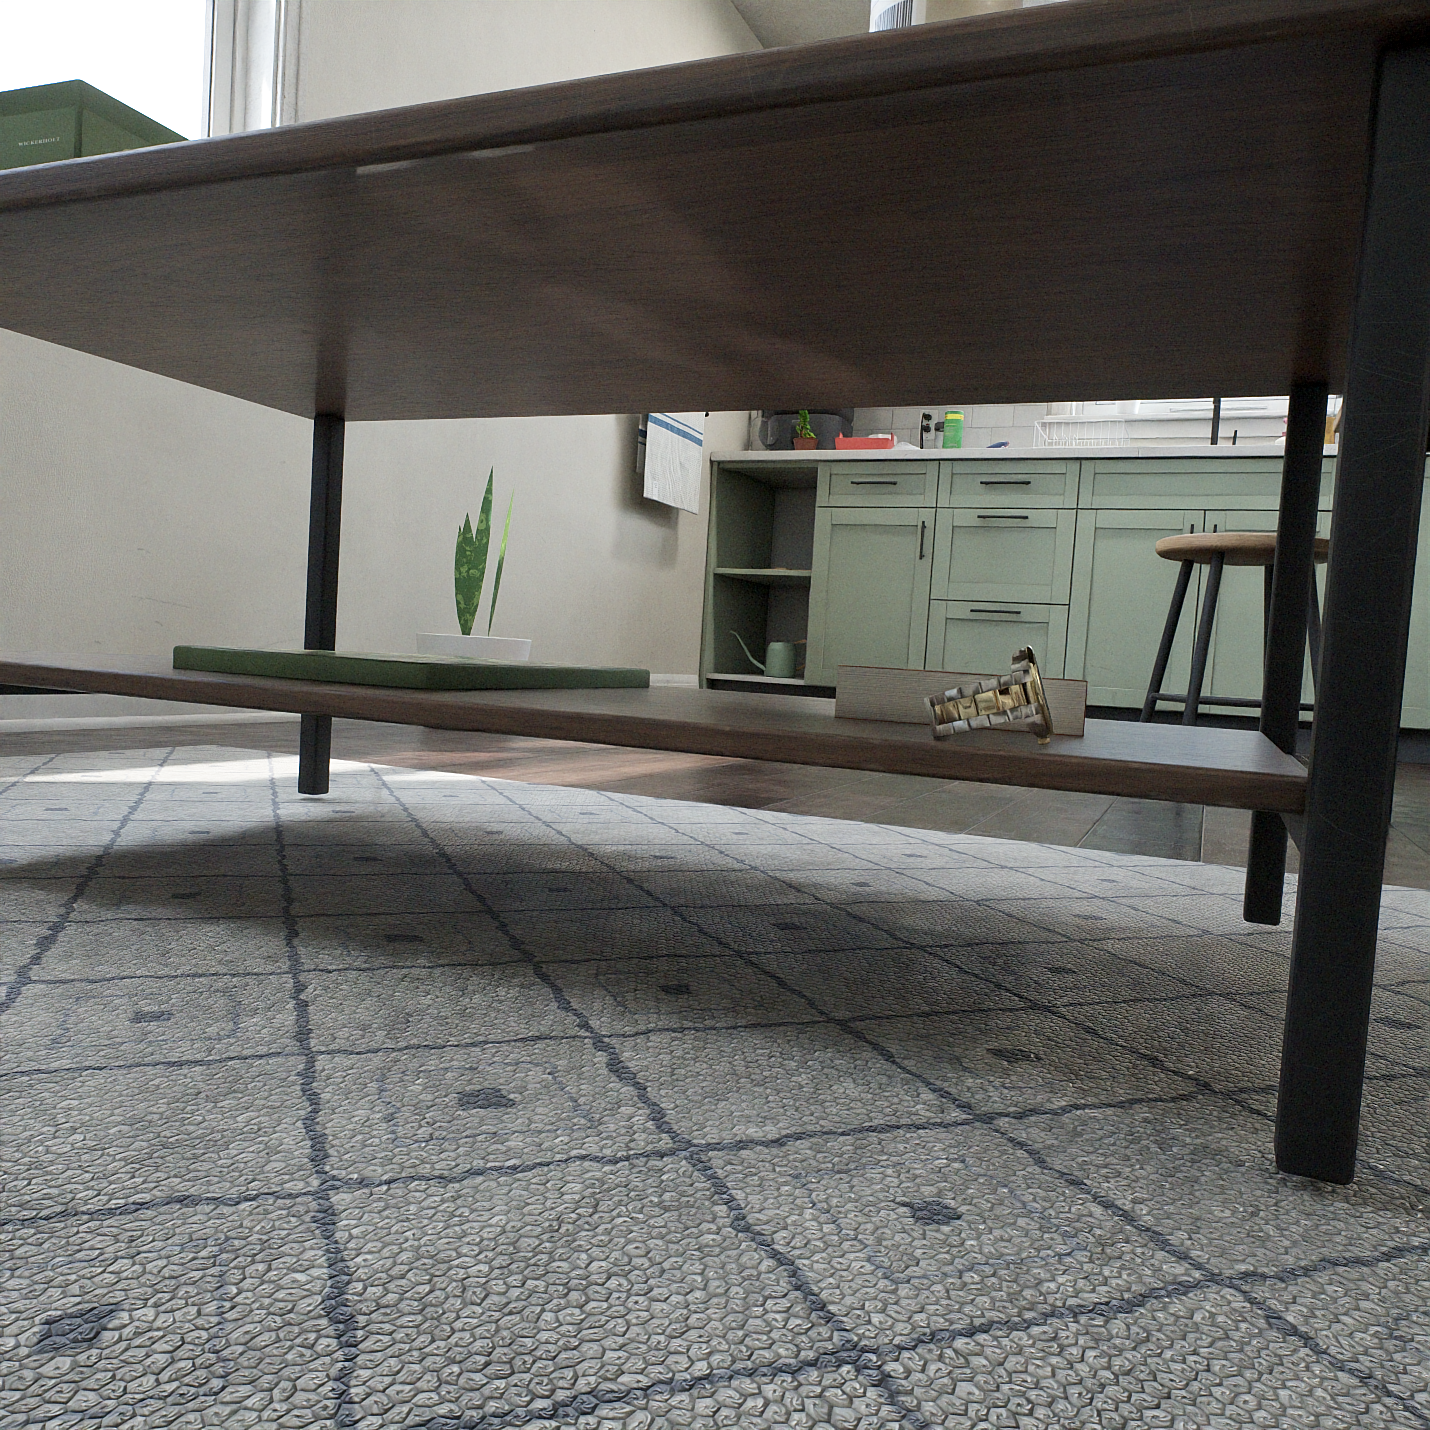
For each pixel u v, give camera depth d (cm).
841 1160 42.3
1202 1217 39.6
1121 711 370.4
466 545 247.8
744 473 438.6
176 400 204.2
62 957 61.3
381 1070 48.2
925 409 446.3
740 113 48.0
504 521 299.9
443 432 273.9
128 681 67.7
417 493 266.9
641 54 346.0
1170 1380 30.2
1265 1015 64.7
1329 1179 41.4
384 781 142.7
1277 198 52.8
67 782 124.9
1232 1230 38.8
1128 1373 30.4
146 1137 40.6
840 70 45.7
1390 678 40.3
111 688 68.3
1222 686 352.3
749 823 126.6
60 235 68.8
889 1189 40.2
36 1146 39.4
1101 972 71.9
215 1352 28.9
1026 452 370.3
